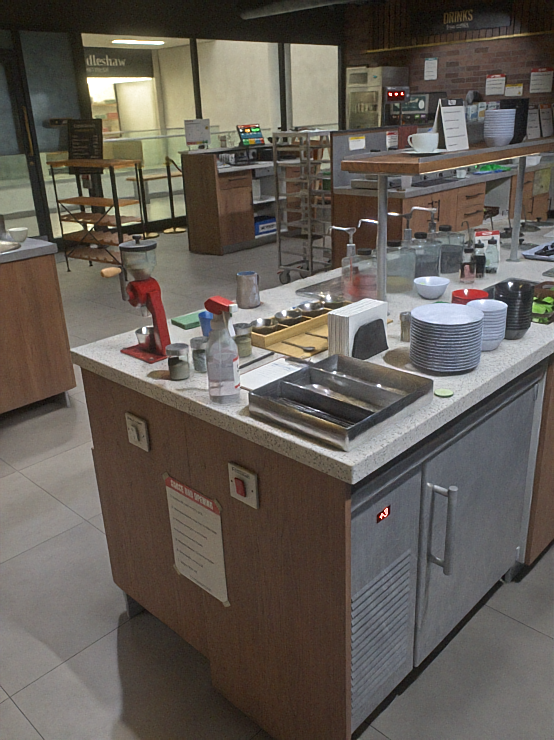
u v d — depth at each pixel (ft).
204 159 23.007
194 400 4.839
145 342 5.753
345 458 3.953
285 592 4.767
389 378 4.864
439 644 6.412
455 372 5.129
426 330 4.982
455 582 5.820
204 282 20.321
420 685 5.971
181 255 24.284
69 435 10.943
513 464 6.173
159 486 5.615
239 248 24.719
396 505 4.757
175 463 5.313
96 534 8.326
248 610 5.202
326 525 4.219
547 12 27.972
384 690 5.337
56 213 36.281
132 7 26.195
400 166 5.874
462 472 5.387
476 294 6.131
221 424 4.677
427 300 7.013
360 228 16.739
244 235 24.484
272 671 5.223
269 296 7.420
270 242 25.832
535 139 8.199
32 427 11.284
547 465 6.604
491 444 5.686
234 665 5.632
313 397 4.544
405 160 6.055
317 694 4.872
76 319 17.180
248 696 5.622
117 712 5.834
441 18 31.149
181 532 5.570
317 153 29.247
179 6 27.699
